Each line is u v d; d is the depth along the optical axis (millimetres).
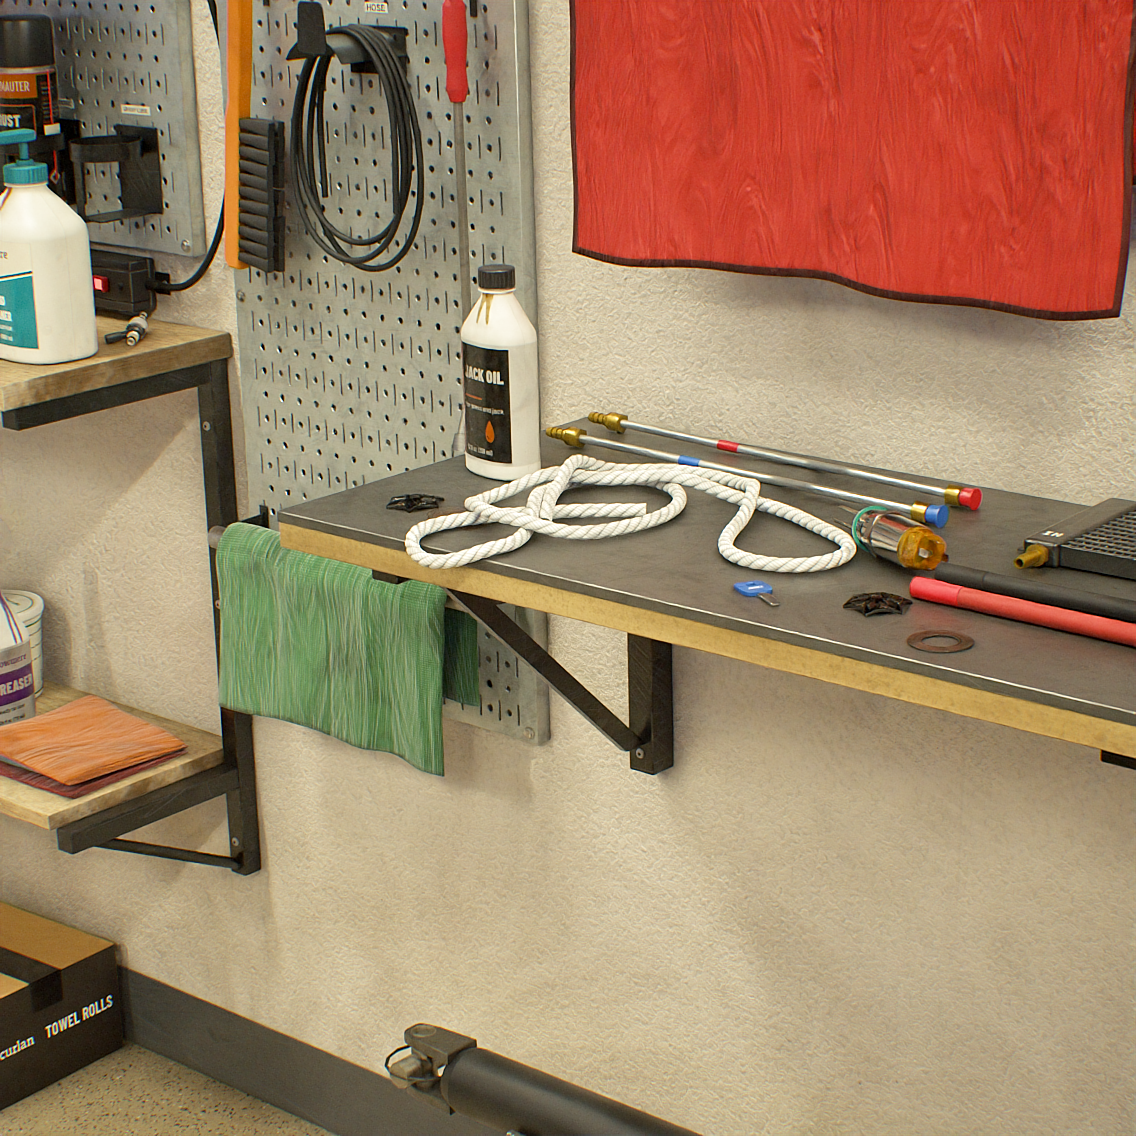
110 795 2744
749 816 2399
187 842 2988
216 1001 3026
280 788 2850
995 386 2106
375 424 2578
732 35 2067
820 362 2217
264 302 2644
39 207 2562
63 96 2778
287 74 2540
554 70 2336
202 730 2912
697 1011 2505
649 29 2126
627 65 2149
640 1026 2563
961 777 2225
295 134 2485
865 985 2355
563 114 2342
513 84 2347
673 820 2465
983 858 2231
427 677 2489
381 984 2816
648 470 2134
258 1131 2940
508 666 2563
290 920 2895
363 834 2775
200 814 2959
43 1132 2951
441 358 2494
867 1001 2358
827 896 2359
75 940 3114
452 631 2515
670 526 2046
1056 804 2166
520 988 2668
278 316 2635
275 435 2683
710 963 2478
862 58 1997
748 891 2423
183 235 2703
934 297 2008
